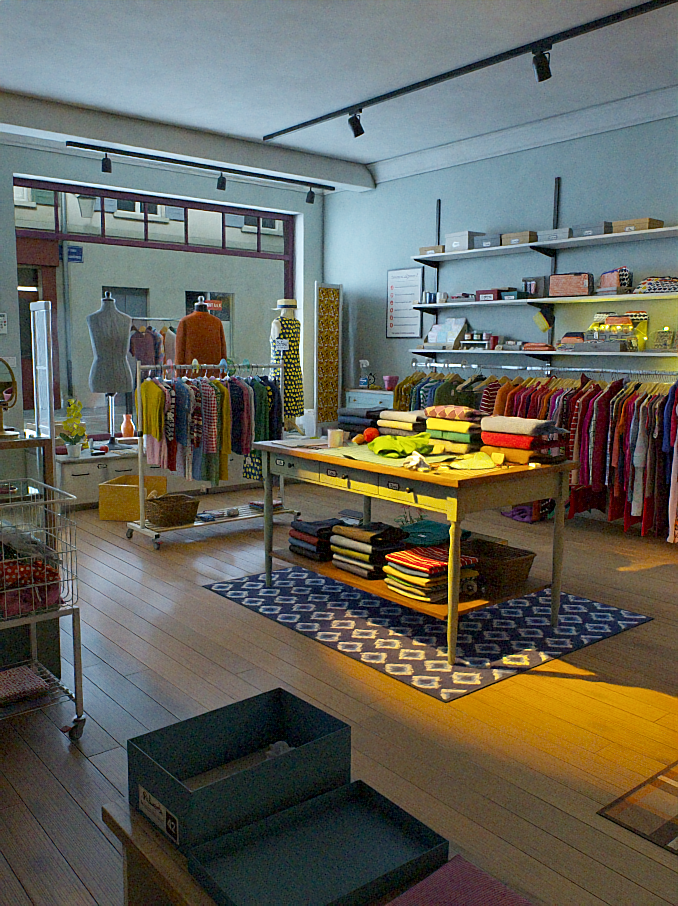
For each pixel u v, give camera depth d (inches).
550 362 236.38
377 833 51.61
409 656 126.09
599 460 203.37
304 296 312.80
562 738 100.62
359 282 300.56
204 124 234.84
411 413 154.42
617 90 200.31
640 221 200.53
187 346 267.01
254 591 158.49
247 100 211.32
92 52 177.40
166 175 270.48
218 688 114.20
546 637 134.87
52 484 113.10
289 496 259.09
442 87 199.23
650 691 114.54
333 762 55.75
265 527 159.78
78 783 89.28
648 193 208.89
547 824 82.42
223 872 47.66
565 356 232.52
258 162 257.04
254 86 199.79
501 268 248.14
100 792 87.53
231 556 185.18
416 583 128.86
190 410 192.43
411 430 152.16
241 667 121.70
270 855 49.29
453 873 45.76
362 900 44.91
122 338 246.80
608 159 217.03
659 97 200.55
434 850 48.20
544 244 221.78
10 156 238.20
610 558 186.49
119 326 246.64
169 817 50.36
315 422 285.33
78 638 97.63
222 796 49.56
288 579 166.80
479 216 253.32
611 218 217.70
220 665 122.39
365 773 91.92
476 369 259.20
